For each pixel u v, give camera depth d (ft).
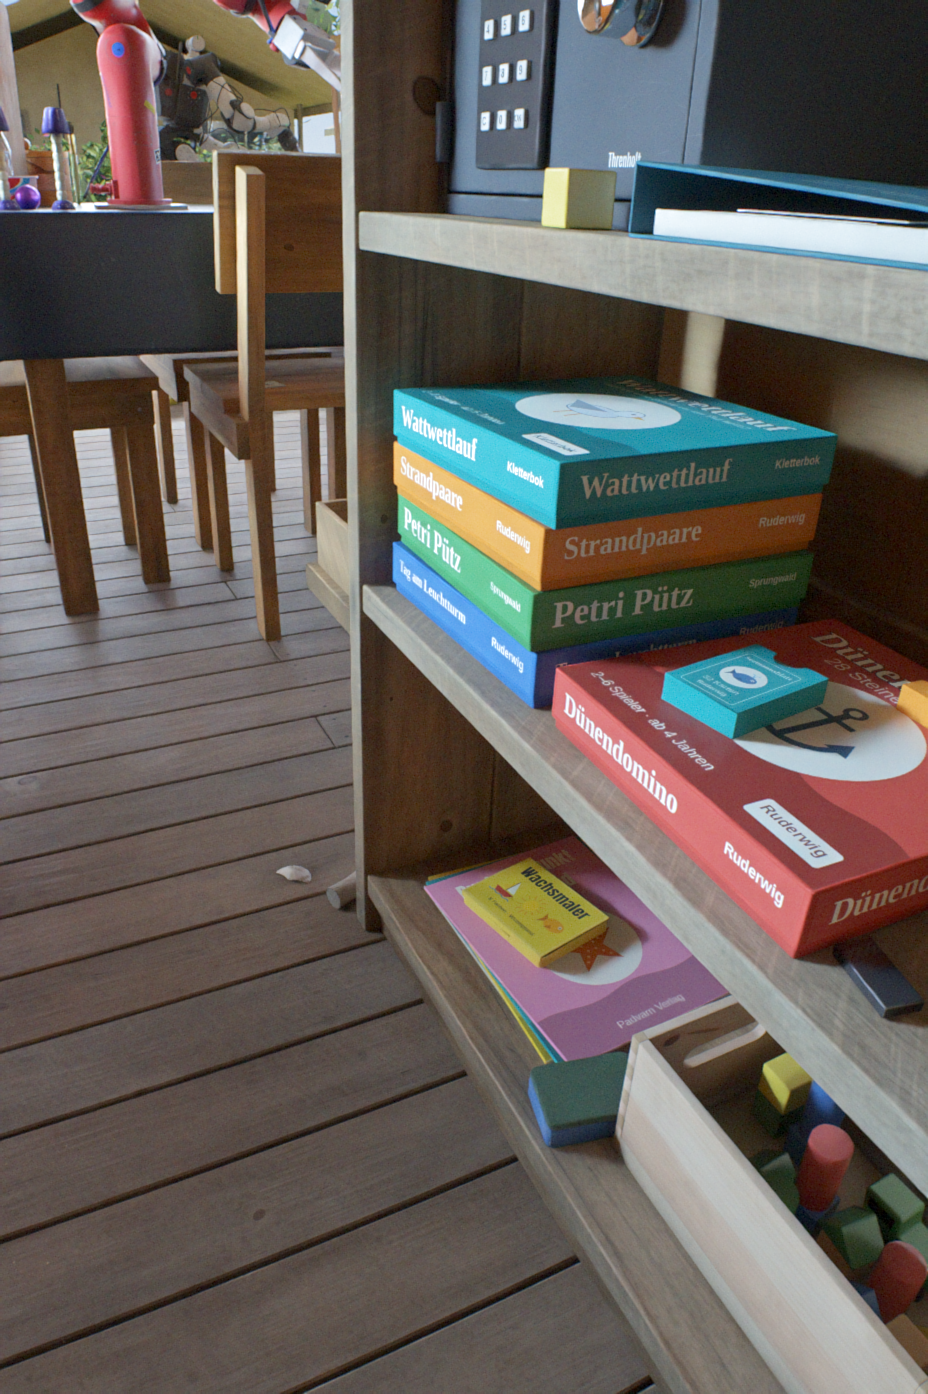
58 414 5.811
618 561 2.309
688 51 1.663
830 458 2.481
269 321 5.859
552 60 2.033
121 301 5.438
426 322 2.812
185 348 5.713
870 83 1.768
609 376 3.088
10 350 5.341
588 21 1.728
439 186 2.599
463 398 2.670
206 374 6.353
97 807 4.495
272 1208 2.755
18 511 8.381
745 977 1.645
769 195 1.654
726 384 3.261
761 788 1.829
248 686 5.623
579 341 3.067
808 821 1.736
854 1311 1.824
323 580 3.477
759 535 2.489
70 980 3.518
